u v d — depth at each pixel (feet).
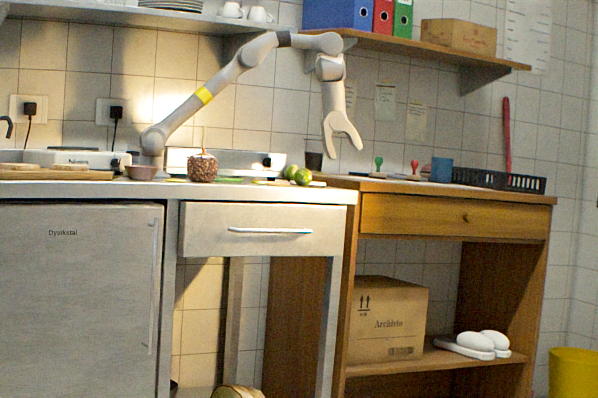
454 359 11.180
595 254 13.431
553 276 13.595
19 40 8.946
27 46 9.004
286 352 10.921
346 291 9.905
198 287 10.675
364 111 11.190
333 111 8.531
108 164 8.620
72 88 9.356
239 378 11.252
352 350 10.497
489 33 10.934
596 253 13.413
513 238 11.064
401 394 12.512
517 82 12.331
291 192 8.539
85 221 7.673
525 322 11.662
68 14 8.749
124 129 9.755
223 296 10.865
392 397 12.445
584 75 12.982
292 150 10.830
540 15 12.255
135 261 7.988
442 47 10.305
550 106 12.760
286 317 10.865
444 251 12.372
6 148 9.186
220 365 11.077
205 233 8.242
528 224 10.985
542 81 12.569
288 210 8.602
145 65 9.677
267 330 11.213
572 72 12.839
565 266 13.685
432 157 11.081
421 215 10.110
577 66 12.865
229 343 10.848
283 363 10.989
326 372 9.416
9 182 7.238
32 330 7.685
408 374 12.488
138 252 7.980
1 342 7.577
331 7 9.941
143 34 9.571
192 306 10.698
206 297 10.758
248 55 8.264
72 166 7.772
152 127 8.358
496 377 12.175
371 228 9.814
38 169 7.659
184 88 9.966
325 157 11.078
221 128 10.309
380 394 12.326
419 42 10.128
